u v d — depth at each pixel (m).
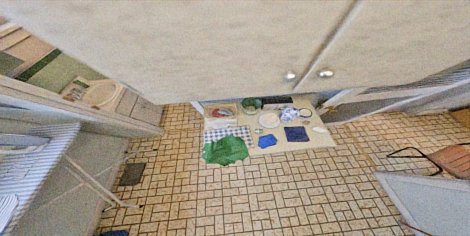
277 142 0.767
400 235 1.121
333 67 0.262
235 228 1.178
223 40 0.178
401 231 1.136
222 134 0.779
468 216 0.832
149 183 1.415
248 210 1.252
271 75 0.268
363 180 1.374
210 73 0.244
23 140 0.733
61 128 0.884
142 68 0.215
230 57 0.209
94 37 0.157
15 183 0.689
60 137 0.844
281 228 1.170
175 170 1.486
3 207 0.621
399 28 0.186
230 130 0.782
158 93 0.295
